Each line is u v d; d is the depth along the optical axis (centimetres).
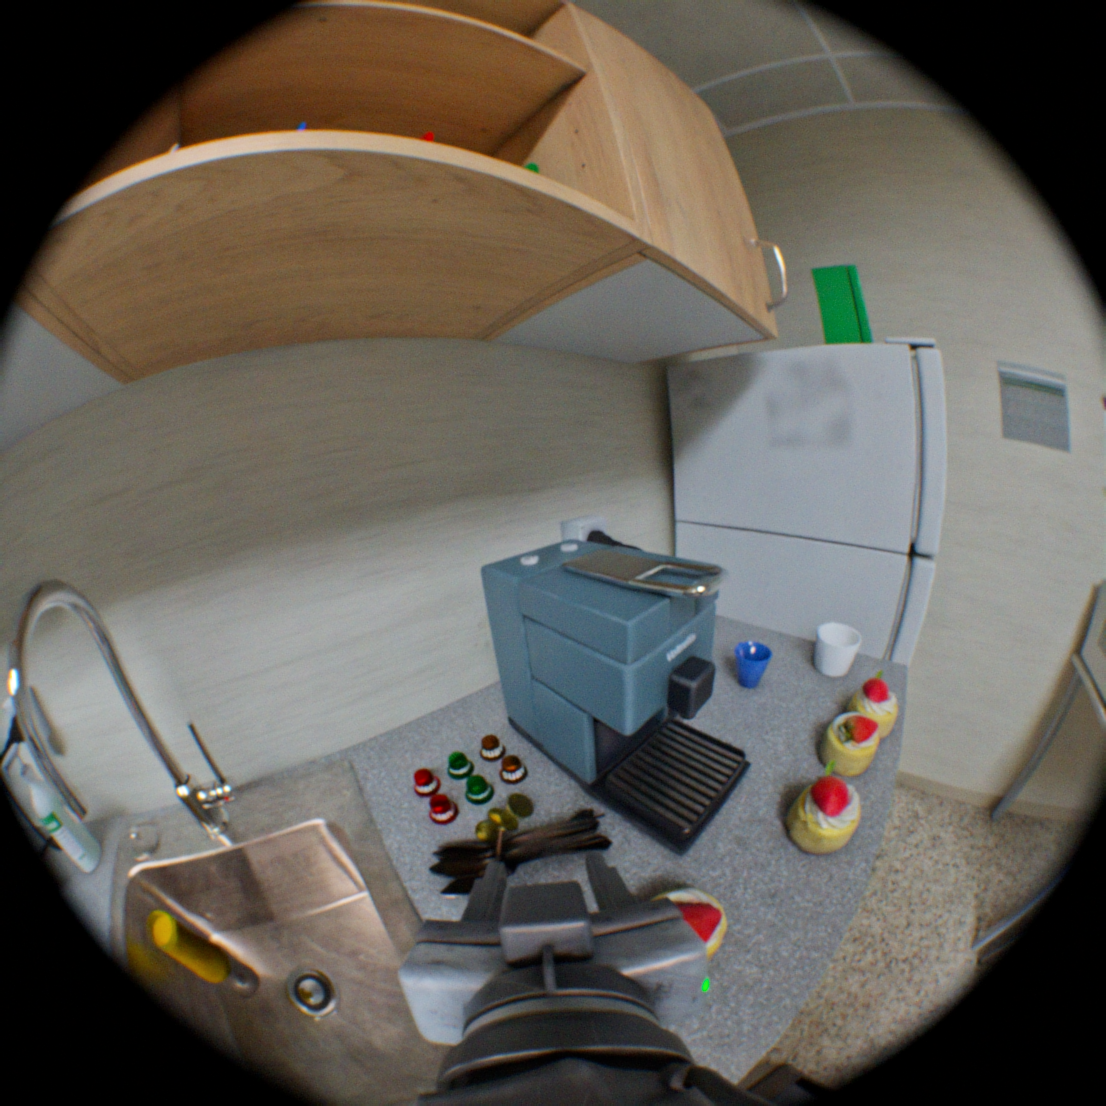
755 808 28.4
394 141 9.6
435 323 38.0
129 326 10.3
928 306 49.5
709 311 39.2
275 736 36.5
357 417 40.1
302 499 37.3
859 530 50.3
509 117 23.3
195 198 5.3
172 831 17.8
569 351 60.0
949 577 66.8
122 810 15.0
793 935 13.5
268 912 21.1
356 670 44.6
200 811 20.5
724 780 30.1
